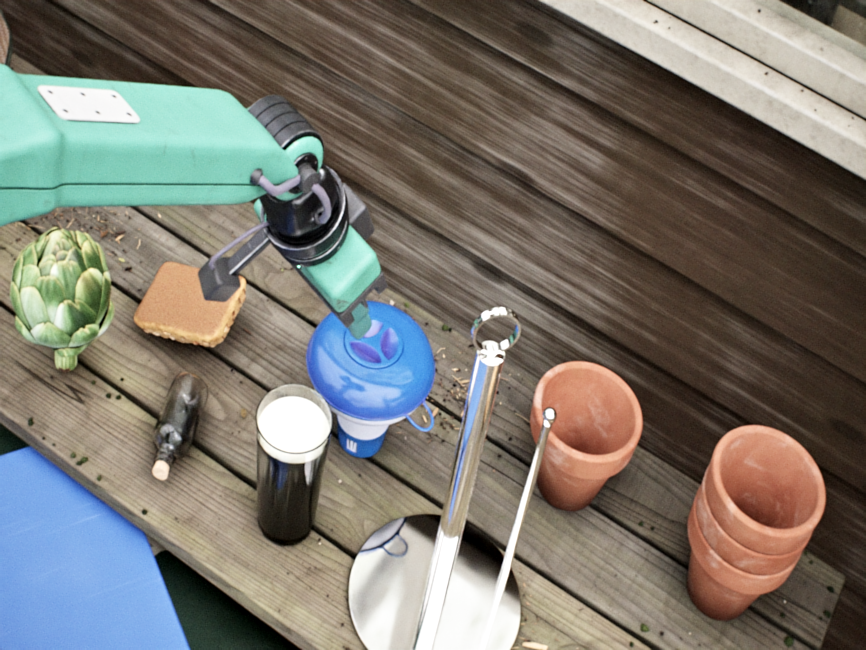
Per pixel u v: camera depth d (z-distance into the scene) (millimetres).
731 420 1336
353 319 1024
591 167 1260
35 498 1230
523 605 1199
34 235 1396
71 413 1256
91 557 1200
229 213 1463
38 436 1233
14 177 710
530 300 1405
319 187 919
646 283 1301
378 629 1154
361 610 1164
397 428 1308
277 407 1146
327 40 1360
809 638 1222
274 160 877
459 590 1193
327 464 1266
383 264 1494
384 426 1255
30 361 1288
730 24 1087
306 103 1430
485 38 1242
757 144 1143
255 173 866
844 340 1197
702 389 1323
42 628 1146
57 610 1159
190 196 835
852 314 1181
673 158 1208
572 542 1252
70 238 1196
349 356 1191
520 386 1368
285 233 967
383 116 1382
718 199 1202
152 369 1306
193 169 822
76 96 770
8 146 699
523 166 1301
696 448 1376
